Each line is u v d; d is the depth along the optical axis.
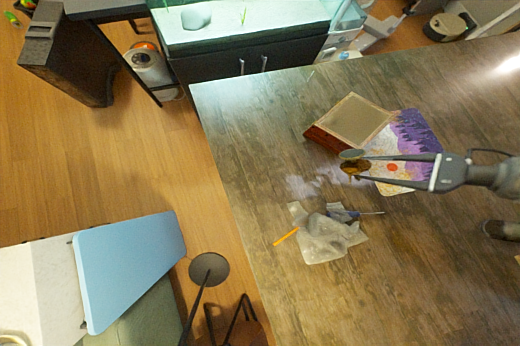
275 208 0.549
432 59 0.692
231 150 0.588
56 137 1.333
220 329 0.982
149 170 1.293
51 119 1.365
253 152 0.588
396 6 1.713
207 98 0.630
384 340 0.477
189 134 1.364
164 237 0.985
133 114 1.391
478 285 0.513
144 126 1.370
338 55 0.898
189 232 1.203
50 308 0.459
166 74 1.204
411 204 0.562
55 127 1.351
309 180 0.571
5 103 1.386
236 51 0.659
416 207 0.560
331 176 0.576
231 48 0.651
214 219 1.226
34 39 0.961
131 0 0.675
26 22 1.566
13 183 1.249
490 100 0.656
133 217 1.217
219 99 0.630
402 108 0.640
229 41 0.624
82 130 1.351
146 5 0.682
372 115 0.528
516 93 0.666
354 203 0.558
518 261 0.527
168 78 1.246
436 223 0.550
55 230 1.186
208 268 1.133
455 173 0.320
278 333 0.475
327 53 0.830
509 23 1.413
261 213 0.545
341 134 0.513
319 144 0.598
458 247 0.536
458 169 0.321
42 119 1.363
